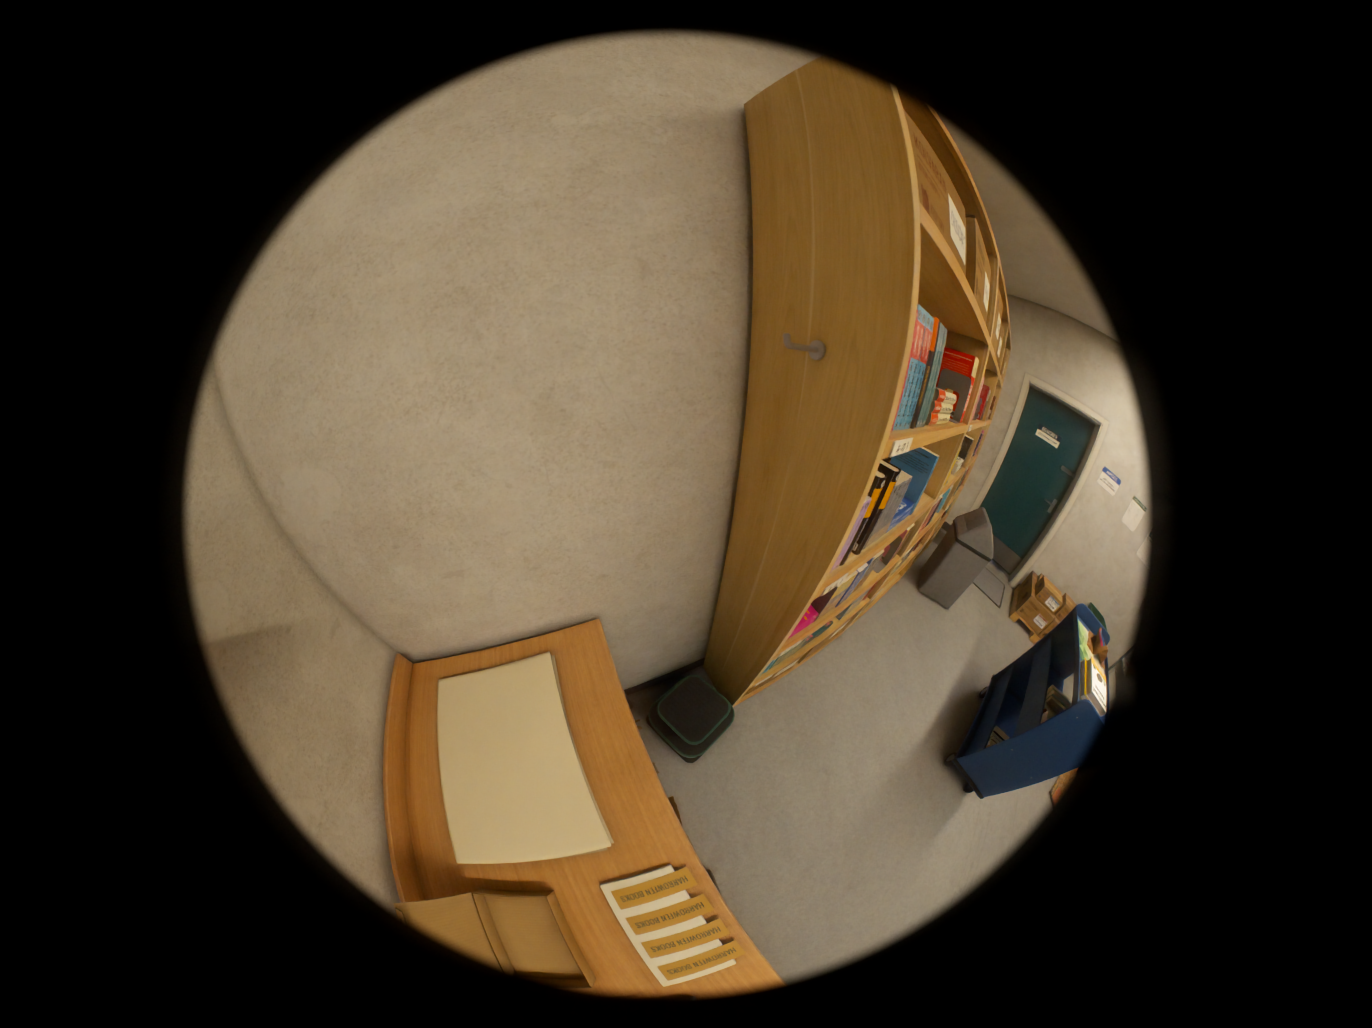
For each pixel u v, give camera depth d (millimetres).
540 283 273
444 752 338
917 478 622
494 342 296
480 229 180
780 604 589
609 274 303
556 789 335
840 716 1031
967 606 1346
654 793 356
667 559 727
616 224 252
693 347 427
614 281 312
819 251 226
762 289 356
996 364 505
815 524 435
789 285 304
